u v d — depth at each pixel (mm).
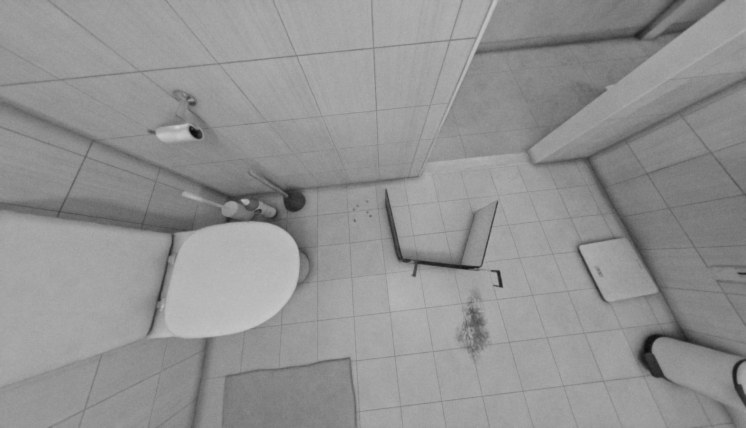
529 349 903
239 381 886
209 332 565
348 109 627
